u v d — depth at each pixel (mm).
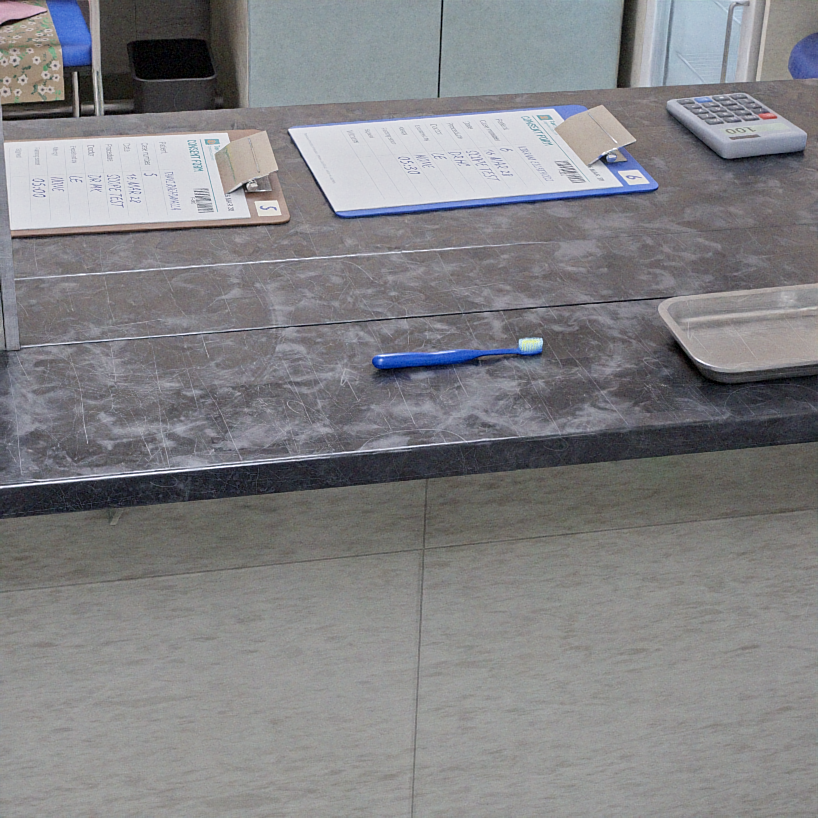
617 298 1729
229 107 4276
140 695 1834
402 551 1816
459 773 1975
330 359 1615
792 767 2079
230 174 1911
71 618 1772
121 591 1769
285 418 1531
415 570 1831
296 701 1880
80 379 1573
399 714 1917
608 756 2010
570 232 1847
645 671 1961
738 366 1576
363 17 3921
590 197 1918
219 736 1881
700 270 1783
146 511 1731
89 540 1733
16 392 1552
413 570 1831
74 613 1770
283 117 2073
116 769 1873
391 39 3958
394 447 1498
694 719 2010
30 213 1835
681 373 1614
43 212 1838
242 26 3965
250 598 1805
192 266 1759
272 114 2079
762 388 1597
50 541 1725
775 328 1680
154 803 1906
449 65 4016
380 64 3981
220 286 1724
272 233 1824
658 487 1845
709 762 2047
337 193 1896
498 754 1974
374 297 1715
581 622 1909
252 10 3861
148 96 4006
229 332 1651
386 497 1781
